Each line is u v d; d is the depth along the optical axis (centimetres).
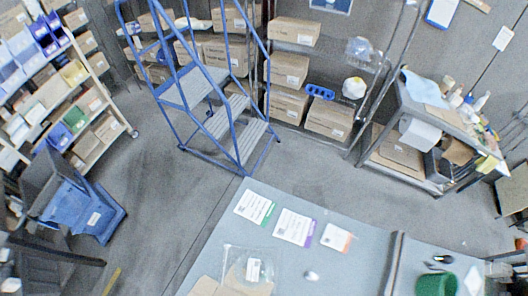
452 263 40.3
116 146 194.9
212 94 203.2
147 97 252.9
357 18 119.3
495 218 100.5
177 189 160.4
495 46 55.8
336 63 163.0
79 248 115.7
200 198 155.0
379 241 53.5
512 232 80.1
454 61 91.5
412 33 66.2
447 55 92.9
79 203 93.4
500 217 93.2
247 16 108.0
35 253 49.8
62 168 82.7
